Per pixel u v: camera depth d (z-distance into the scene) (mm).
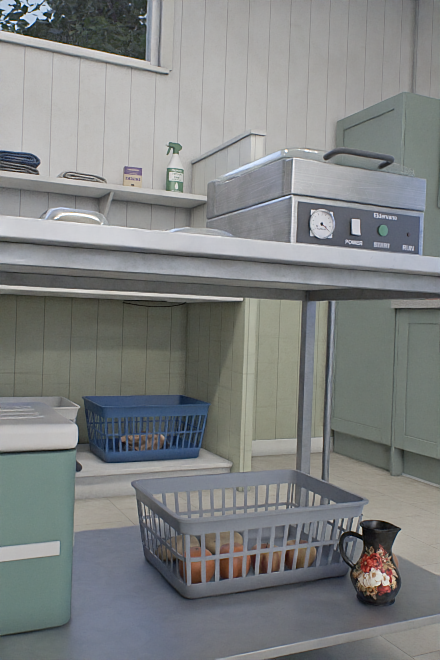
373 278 1193
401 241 1418
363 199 1375
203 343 3421
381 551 1314
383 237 1397
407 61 4238
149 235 971
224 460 3108
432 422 3207
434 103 3543
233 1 3711
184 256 1038
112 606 1264
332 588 1388
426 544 2371
